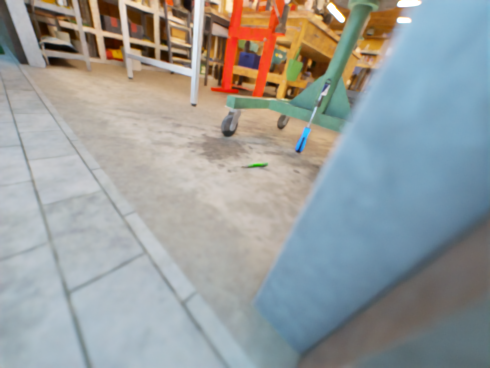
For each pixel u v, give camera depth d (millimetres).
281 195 525
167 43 3224
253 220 415
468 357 74
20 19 1349
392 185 112
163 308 240
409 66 93
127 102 1085
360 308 151
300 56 3687
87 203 368
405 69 94
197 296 260
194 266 297
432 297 88
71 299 230
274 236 385
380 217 122
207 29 2326
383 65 100
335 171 132
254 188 531
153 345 208
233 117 829
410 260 117
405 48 92
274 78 2212
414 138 100
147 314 231
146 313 232
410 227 112
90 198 381
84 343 199
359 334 129
